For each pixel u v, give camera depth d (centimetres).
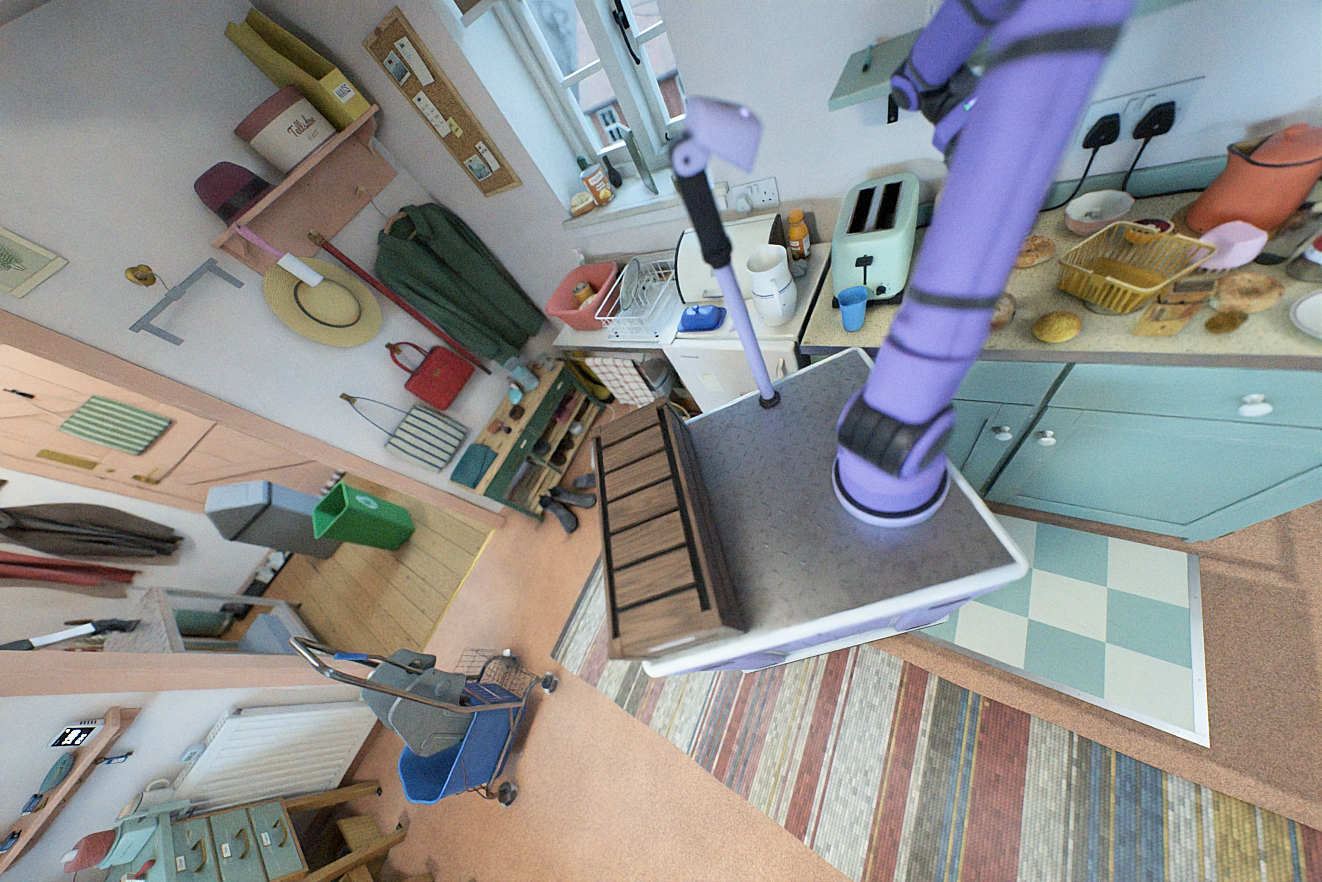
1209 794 93.3
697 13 86.7
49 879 127.9
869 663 133.5
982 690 118.8
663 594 63.3
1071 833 98.9
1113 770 100.9
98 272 114.8
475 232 192.4
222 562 331.5
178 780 144.9
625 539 70.7
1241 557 110.0
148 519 294.5
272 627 261.5
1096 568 121.4
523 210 165.0
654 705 156.0
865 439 52.0
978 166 33.4
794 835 120.4
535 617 202.2
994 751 111.3
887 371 45.8
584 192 151.2
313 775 178.0
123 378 121.0
